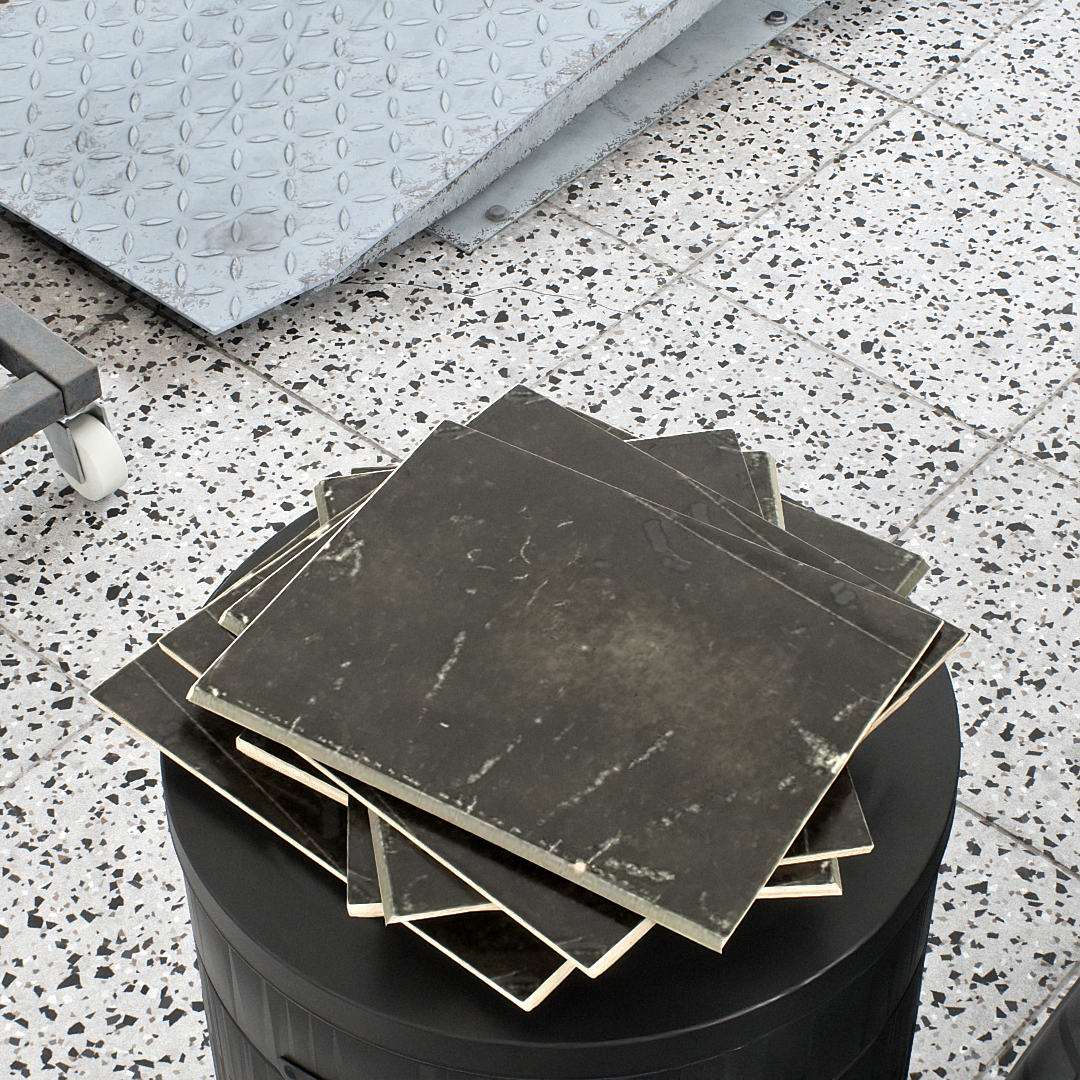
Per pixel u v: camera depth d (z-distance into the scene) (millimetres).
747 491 1033
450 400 1972
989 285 2062
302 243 2047
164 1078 1551
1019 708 1751
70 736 1740
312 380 1989
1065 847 1668
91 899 1645
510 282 2070
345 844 939
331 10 2231
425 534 999
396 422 1955
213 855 960
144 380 1991
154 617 1816
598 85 2183
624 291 2061
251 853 958
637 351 2010
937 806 974
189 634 976
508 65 2165
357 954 927
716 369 1994
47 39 2237
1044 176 2161
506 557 990
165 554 1859
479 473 1022
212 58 2202
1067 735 1734
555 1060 907
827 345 2013
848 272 2075
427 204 2076
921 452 1928
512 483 1018
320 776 949
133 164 2124
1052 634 1798
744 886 880
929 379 1984
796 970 922
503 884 893
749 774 914
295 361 2005
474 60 2173
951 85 2252
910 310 2042
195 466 1923
